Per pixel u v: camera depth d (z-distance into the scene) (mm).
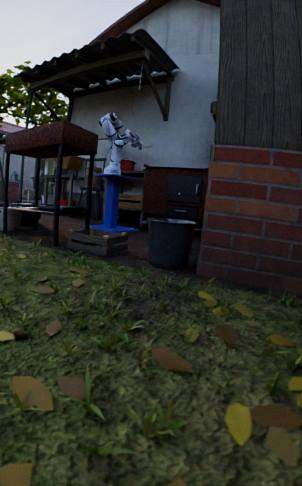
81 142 1396
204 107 2776
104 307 660
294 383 364
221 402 333
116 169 2275
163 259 1111
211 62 2621
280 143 847
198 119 2836
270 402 325
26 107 4196
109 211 2369
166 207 2380
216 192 972
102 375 381
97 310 636
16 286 714
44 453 210
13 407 269
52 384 337
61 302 654
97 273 960
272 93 820
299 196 832
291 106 799
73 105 3625
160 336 536
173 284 918
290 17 701
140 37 1905
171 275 1034
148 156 3197
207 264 1030
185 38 2688
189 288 887
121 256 1295
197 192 2214
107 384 360
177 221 1300
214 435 266
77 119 3622
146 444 249
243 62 841
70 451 221
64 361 403
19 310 564
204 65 2667
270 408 307
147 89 3051
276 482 181
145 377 389
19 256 1056
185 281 916
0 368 343
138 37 1887
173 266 1118
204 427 281
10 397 286
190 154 2954
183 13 2613
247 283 967
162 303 665
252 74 838
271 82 812
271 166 862
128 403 322
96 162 3566
